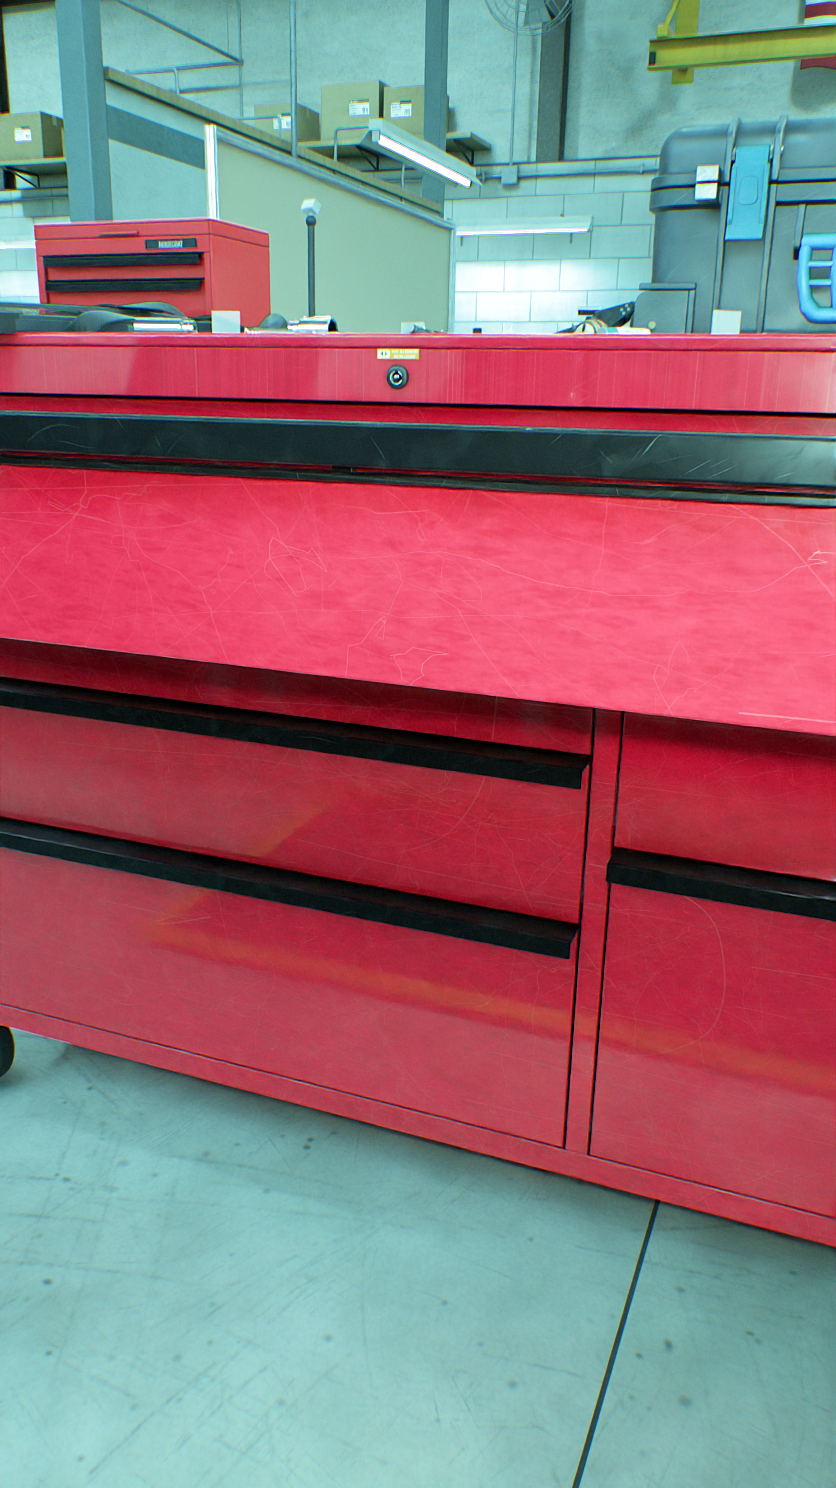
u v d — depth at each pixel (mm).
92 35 3577
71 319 1230
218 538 619
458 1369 1197
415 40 7979
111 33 8784
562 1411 1150
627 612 547
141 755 1296
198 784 1278
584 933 1152
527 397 1021
